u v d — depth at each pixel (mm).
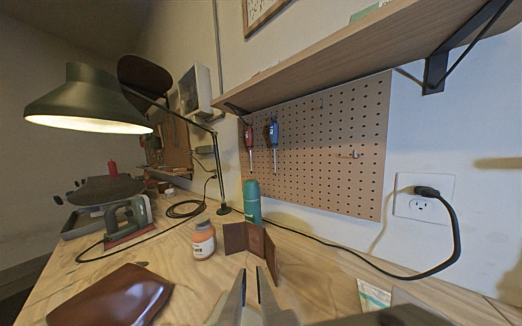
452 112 226
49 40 1247
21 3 1004
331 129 327
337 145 324
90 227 483
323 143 343
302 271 290
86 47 1422
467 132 220
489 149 209
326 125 333
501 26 179
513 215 204
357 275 274
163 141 1186
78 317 205
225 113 618
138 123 230
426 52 222
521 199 198
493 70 199
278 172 445
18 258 1143
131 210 482
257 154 495
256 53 464
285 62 243
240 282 85
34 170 1197
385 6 157
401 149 271
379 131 272
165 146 1188
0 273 1080
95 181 948
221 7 543
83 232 470
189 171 885
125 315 208
